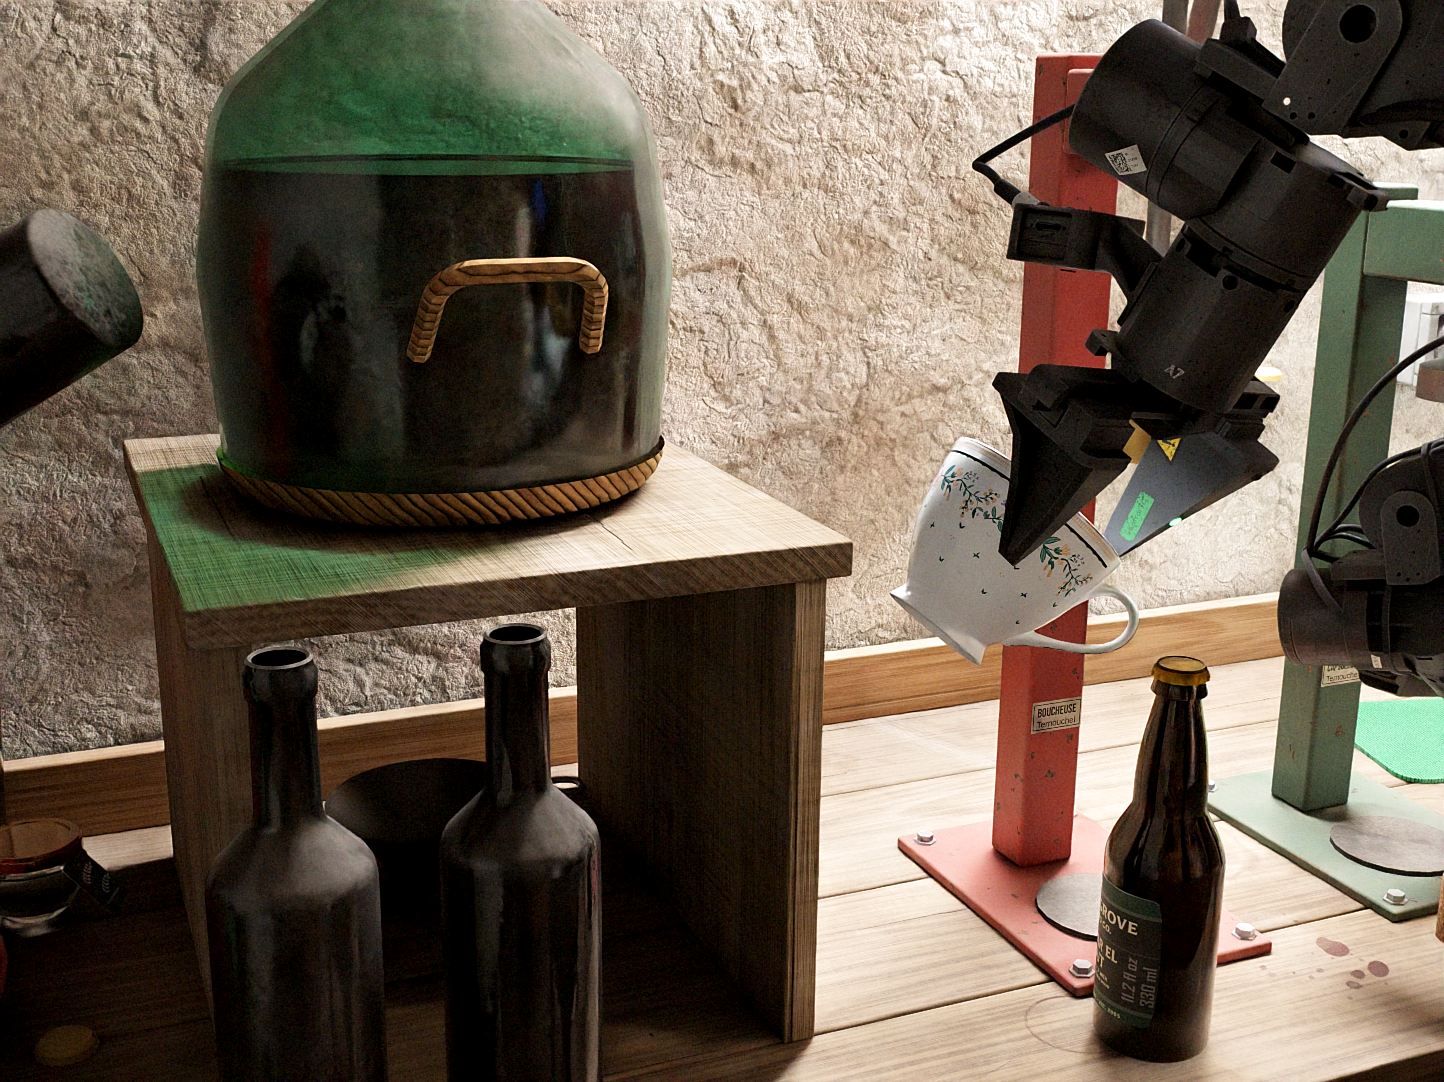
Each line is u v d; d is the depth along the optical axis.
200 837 0.923
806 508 1.425
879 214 1.377
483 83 0.838
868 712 1.450
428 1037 0.962
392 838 1.150
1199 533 1.597
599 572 0.829
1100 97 0.673
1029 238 0.737
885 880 1.158
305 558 0.839
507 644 0.714
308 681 0.689
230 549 0.854
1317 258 0.655
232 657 0.778
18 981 1.017
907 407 1.436
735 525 0.910
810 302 1.379
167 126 1.150
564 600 0.826
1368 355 1.167
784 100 1.323
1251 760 1.371
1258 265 0.653
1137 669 1.556
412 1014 0.986
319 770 0.707
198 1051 0.946
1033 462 0.708
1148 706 1.488
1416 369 1.592
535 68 0.858
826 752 1.379
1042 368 0.655
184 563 0.828
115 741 1.243
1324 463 1.198
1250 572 1.632
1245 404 0.756
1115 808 1.277
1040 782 1.145
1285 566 1.651
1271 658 1.617
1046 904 1.101
